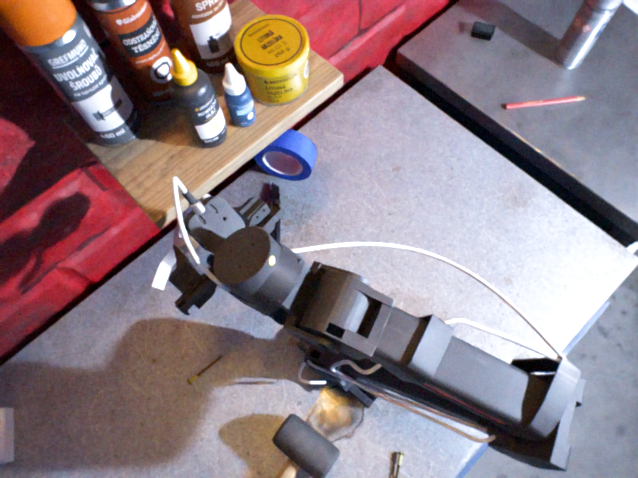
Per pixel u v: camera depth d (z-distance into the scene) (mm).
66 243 738
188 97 453
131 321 818
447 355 416
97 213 740
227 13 518
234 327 807
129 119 521
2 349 808
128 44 473
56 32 395
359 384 559
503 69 1003
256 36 516
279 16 526
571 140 926
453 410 512
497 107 964
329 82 565
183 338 803
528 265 828
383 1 906
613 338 1645
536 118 950
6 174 574
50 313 830
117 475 722
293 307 427
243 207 534
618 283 812
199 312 820
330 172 921
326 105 1026
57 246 726
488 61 1013
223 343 797
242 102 502
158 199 511
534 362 459
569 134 931
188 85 449
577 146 920
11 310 758
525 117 952
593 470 1487
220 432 741
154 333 808
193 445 735
